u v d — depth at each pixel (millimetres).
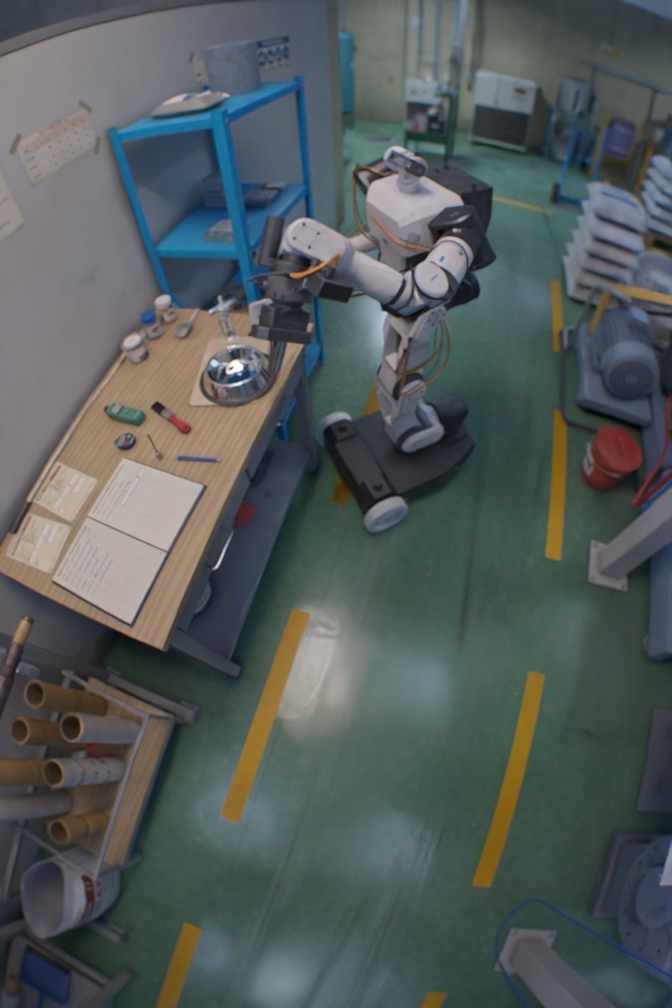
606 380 2132
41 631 1381
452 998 1093
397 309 815
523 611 1865
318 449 2278
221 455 1213
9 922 1101
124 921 1267
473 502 2115
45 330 1082
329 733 1674
